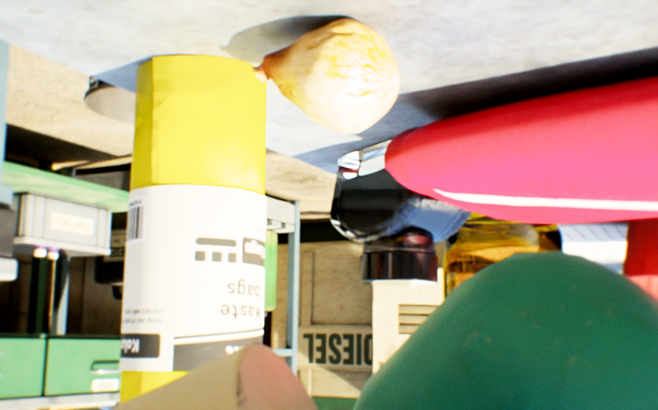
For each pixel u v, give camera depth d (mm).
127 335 284
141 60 298
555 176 316
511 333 56
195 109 287
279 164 3447
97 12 256
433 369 60
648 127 278
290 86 258
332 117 252
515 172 316
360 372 4549
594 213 391
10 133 3011
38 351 2547
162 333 275
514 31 266
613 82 315
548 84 318
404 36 271
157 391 53
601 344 55
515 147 302
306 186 3912
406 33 268
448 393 59
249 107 297
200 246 280
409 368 63
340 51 244
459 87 323
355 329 4584
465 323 60
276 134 398
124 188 3455
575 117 288
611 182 320
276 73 263
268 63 267
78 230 3010
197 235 280
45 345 2592
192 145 285
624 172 307
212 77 290
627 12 250
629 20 256
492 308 58
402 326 4258
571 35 269
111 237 3499
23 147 3223
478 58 290
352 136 400
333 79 244
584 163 302
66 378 2639
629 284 61
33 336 2562
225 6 249
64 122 2848
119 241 3474
